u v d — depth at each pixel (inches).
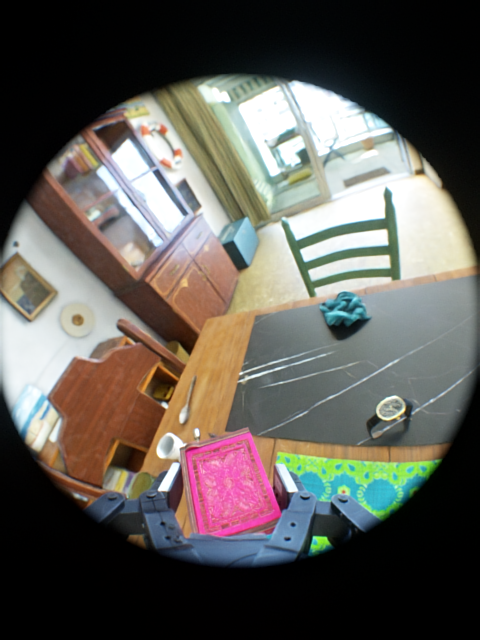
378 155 120.94
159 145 84.62
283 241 100.86
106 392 21.01
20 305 40.17
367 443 12.03
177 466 5.20
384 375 14.15
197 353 26.53
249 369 20.65
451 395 11.00
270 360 20.12
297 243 31.00
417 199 71.70
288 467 13.34
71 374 18.77
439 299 15.32
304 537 2.55
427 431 10.64
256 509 4.41
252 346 22.52
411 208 70.08
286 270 83.12
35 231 44.15
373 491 10.16
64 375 18.32
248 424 16.91
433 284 16.42
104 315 57.63
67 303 49.69
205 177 112.05
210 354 25.15
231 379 21.01
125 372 23.22
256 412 17.28
